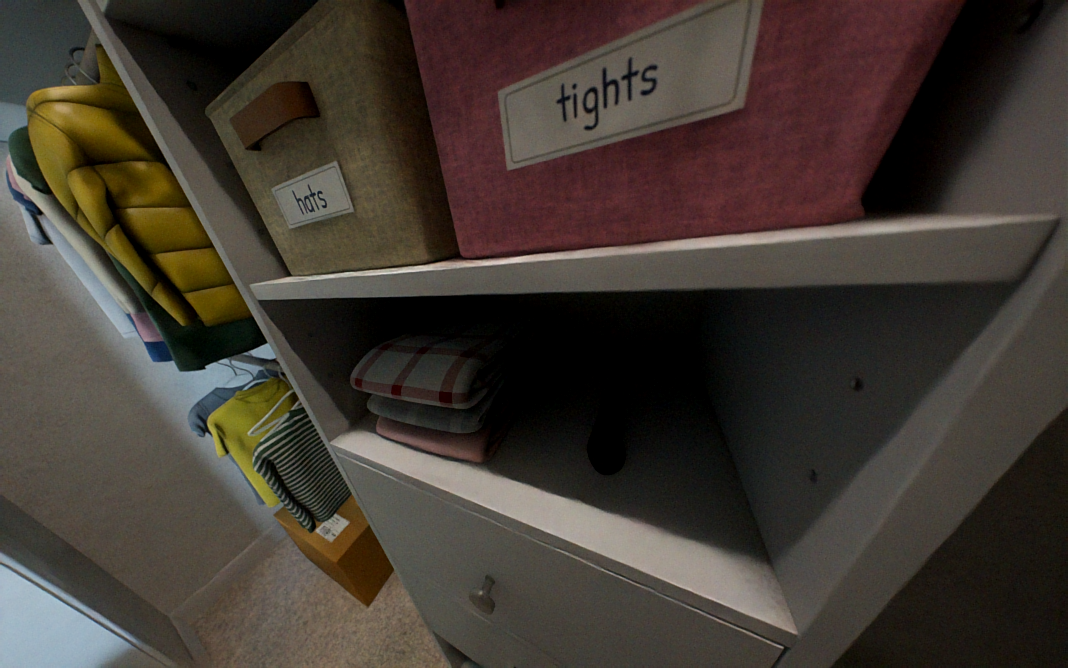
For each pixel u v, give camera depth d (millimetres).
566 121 119
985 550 398
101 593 677
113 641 587
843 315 134
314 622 912
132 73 210
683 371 406
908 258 79
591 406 360
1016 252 71
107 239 345
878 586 120
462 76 131
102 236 345
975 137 85
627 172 120
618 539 208
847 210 99
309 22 152
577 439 309
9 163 432
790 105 92
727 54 92
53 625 523
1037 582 387
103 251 475
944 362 90
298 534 910
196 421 757
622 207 127
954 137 91
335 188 197
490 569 304
